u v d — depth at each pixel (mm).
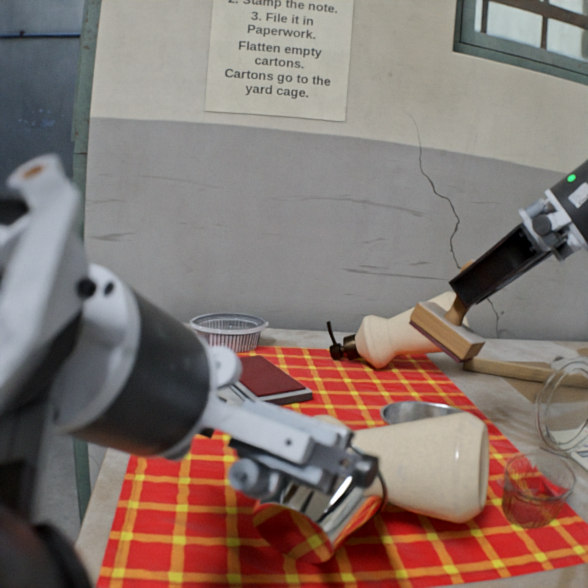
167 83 705
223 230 766
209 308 792
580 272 853
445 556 326
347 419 521
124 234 751
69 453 1849
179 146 730
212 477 401
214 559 310
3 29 3375
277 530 309
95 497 356
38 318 70
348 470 176
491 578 304
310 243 786
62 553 103
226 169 745
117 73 693
